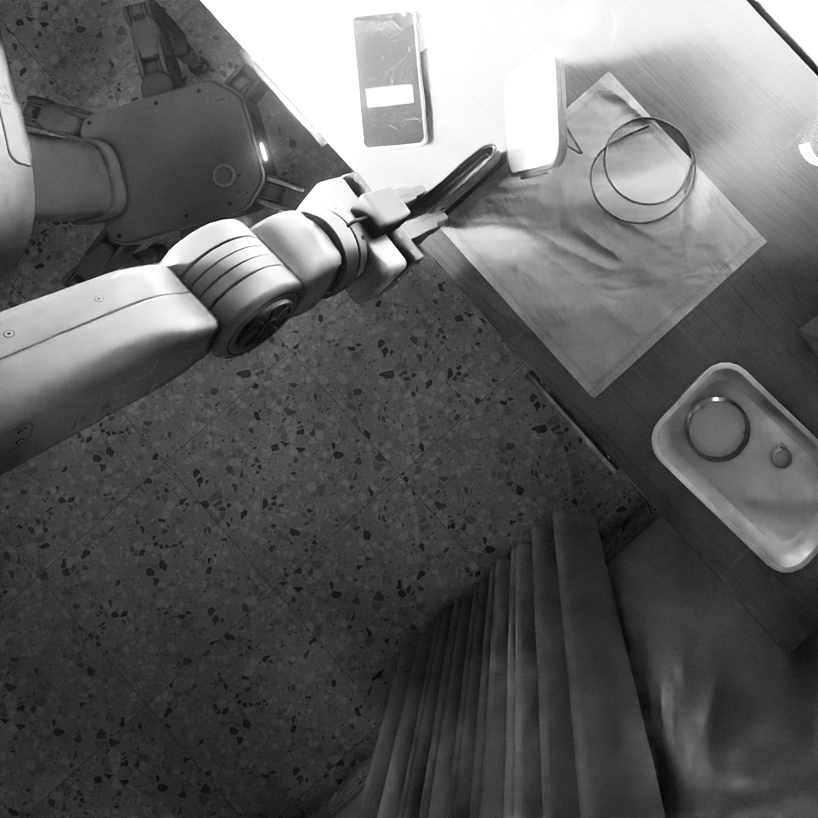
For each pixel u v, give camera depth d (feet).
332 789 4.903
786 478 2.216
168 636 4.955
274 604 4.965
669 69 2.304
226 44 5.163
